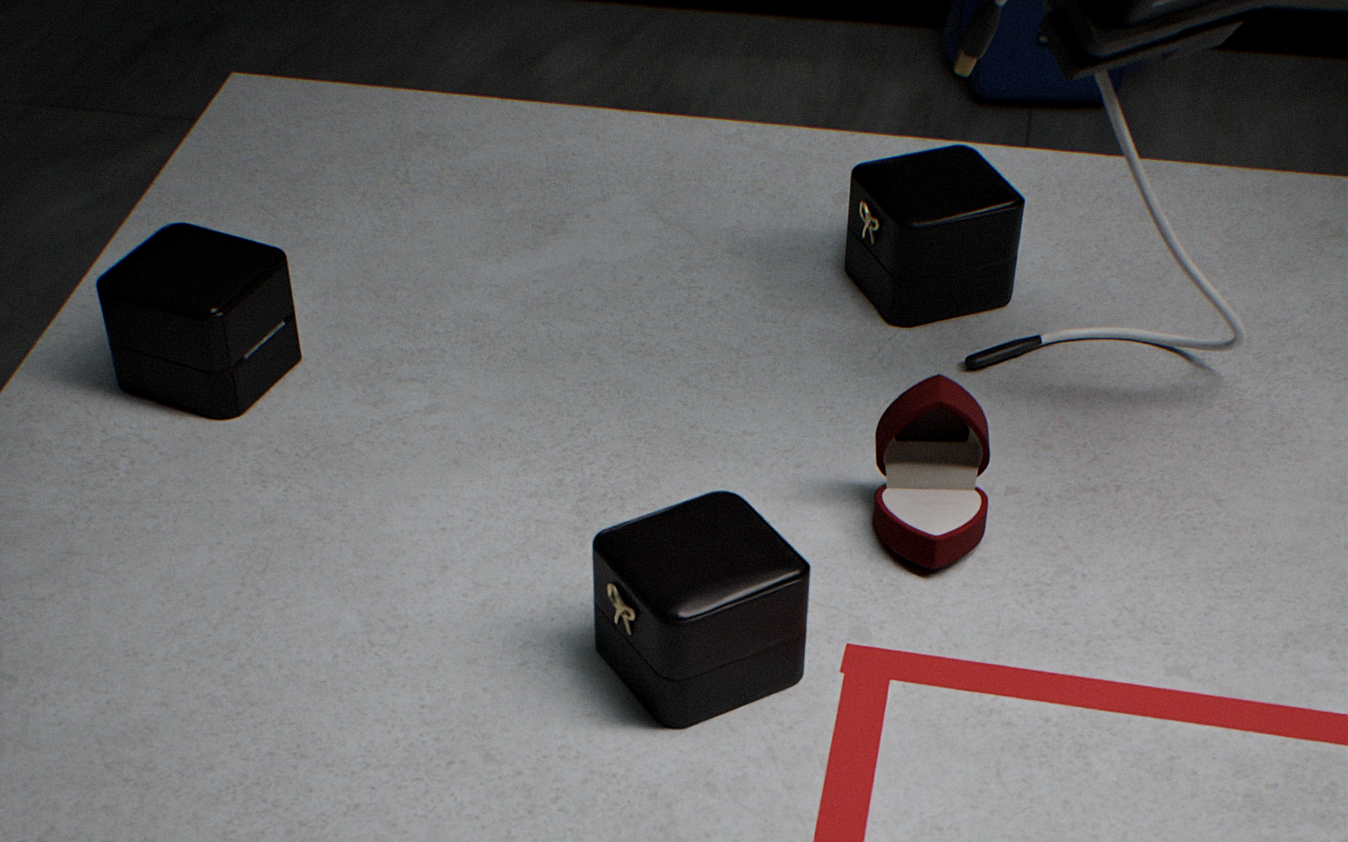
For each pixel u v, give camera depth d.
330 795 0.788
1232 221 1.085
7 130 2.768
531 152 1.130
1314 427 0.958
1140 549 0.895
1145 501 0.918
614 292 1.033
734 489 0.922
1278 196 1.103
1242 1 0.814
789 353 0.997
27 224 2.604
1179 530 0.904
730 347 1.000
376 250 1.059
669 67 2.910
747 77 2.891
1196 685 0.835
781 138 1.143
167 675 0.834
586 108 1.164
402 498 0.916
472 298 1.028
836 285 1.039
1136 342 1.006
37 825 0.775
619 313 1.020
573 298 1.029
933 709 0.824
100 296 0.934
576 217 1.083
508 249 1.060
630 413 0.962
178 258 0.944
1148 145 2.766
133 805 0.783
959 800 0.789
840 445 0.946
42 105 2.817
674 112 2.820
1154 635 0.856
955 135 2.782
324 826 0.776
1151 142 2.772
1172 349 1.002
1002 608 0.867
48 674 0.834
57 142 2.748
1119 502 0.918
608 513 0.910
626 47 2.951
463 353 0.995
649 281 1.041
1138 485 0.927
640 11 3.030
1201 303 1.030
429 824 0.777
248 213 1.083
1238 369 0.990
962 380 0.982
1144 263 1.056
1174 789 0.794
